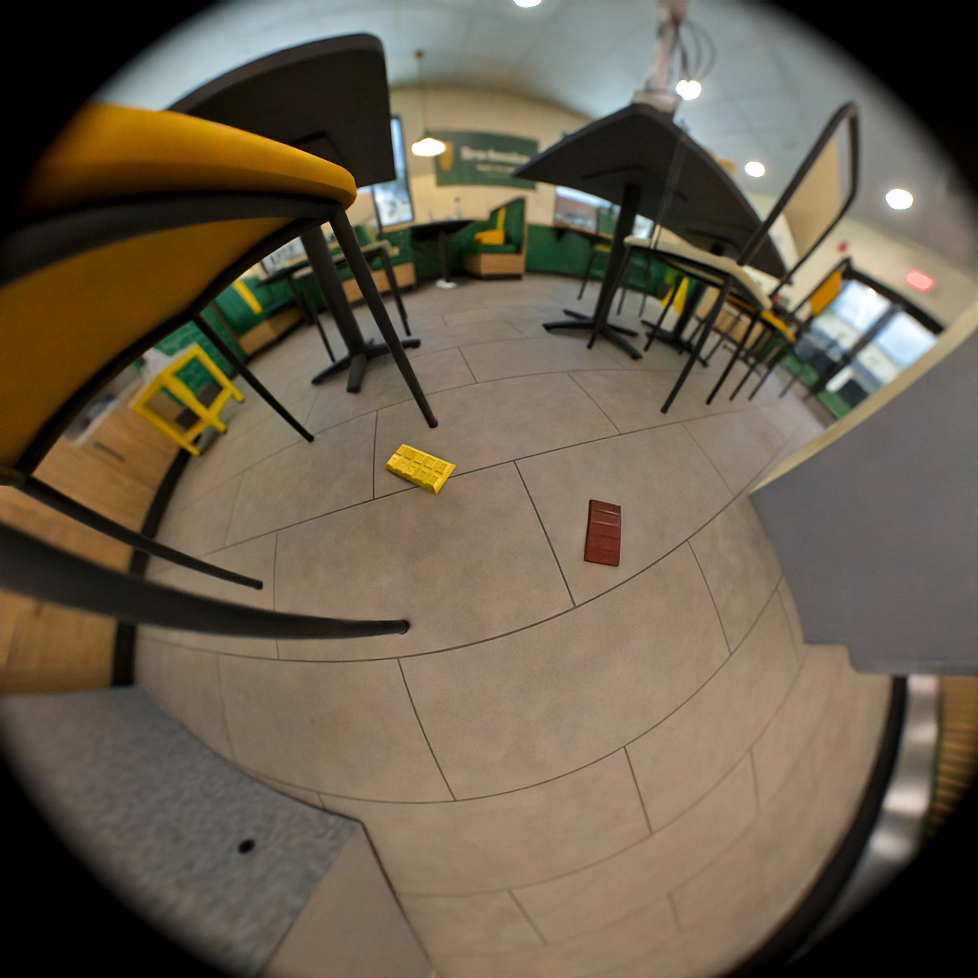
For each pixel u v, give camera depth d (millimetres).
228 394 569
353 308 1500
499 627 267
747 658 168
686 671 194
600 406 502
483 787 121
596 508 349
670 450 433
